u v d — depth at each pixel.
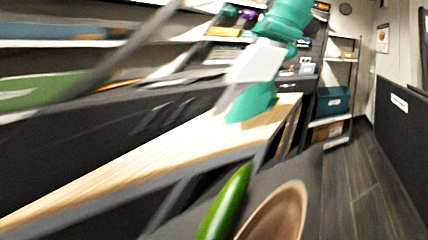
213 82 0.991
